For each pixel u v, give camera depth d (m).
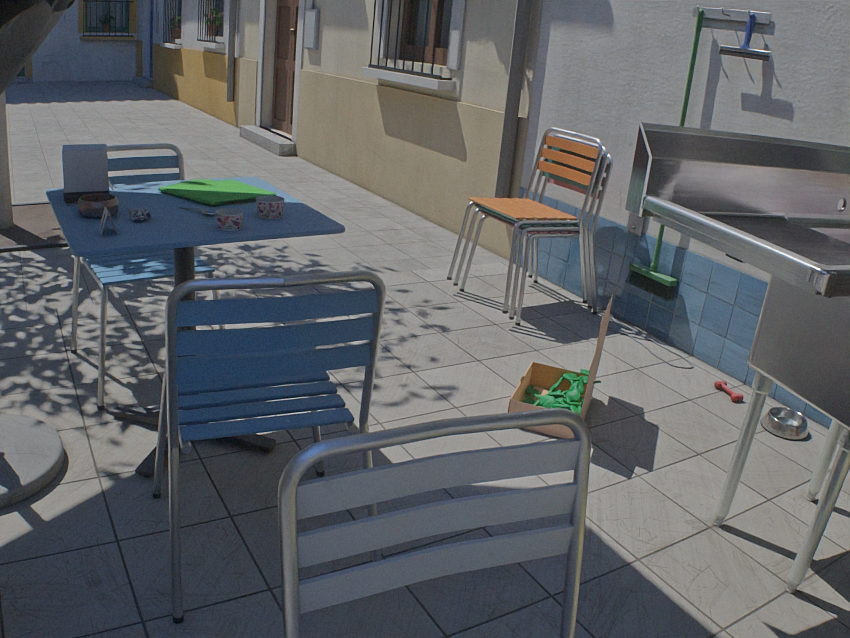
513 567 1.831
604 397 2.783
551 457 0.968
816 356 1.646
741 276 2.958
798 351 1.699
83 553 1.705
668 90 3.156
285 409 1.636
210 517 1.903
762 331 1.810
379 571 0.901
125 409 2.314
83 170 1.936
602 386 2.871
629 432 2.541
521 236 3.272
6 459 1.907
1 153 3.945
